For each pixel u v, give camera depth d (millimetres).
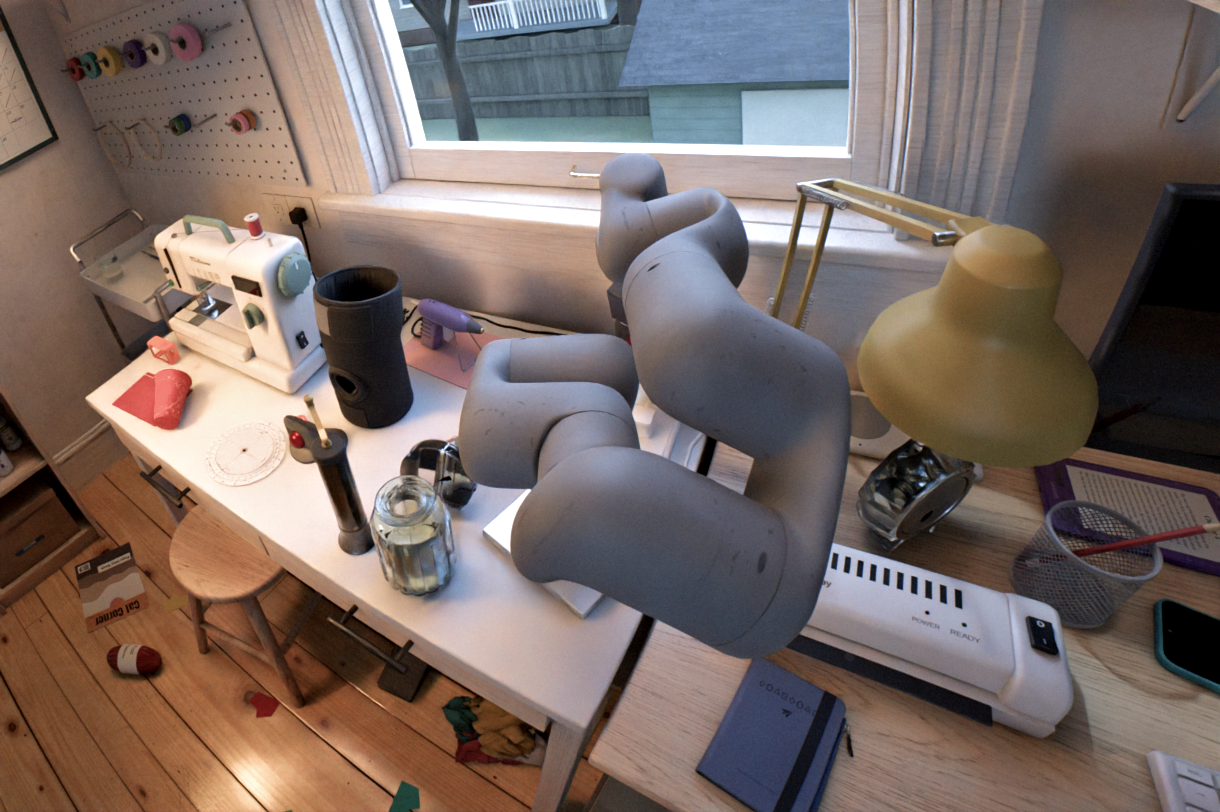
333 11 1037
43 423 1938
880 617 250
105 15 1630
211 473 933
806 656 293
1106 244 220
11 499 1654
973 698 171
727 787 244
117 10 1570
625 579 203
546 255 863
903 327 214
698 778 267
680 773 279
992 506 265
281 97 1239
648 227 445
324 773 851
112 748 1044
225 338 1180
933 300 199
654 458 231
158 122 1641
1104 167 213
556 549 230
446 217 969
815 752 224
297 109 1218
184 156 1620
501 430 407
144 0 1453
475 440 419
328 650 1130
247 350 1113
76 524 1705
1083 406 118
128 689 1196
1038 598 185
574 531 224
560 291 885
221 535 1132
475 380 473
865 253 421
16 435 1722
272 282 987
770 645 154
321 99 1124
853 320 476
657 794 275
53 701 1209
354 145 1108
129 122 1773
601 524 216
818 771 212
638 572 199
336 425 928
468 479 642
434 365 952
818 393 198
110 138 1926
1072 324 253
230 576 1023
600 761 327
